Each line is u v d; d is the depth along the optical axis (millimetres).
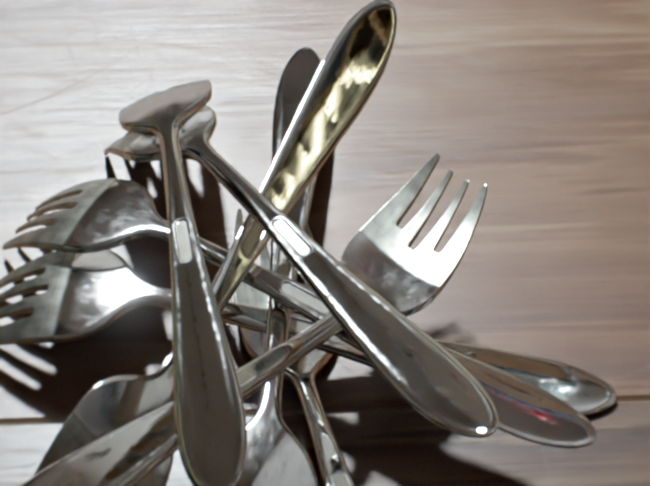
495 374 446
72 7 560
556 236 498
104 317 459
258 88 536
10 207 506
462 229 468
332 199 507
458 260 462
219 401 401
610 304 482
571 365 469
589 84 537
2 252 495
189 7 560
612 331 476
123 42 549
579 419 436
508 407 438
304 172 479
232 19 556
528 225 501
